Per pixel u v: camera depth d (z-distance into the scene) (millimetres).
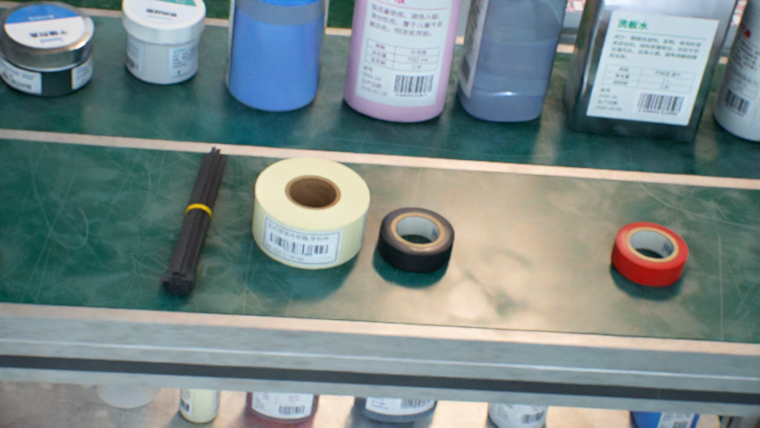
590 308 1104
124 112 1381
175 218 1124
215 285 1074
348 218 1090
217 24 1507
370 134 1401
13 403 1613
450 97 1461
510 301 1099
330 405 1664
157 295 1060
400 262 1106
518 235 1157
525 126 1440
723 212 1209
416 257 1100
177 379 1074
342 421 1649
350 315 1068
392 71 1384
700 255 1165
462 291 1101
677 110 1427
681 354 1084
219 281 1078
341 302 1077
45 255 1077
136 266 1079
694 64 1396
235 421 1630
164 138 1359
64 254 1080
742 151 1451
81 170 1152
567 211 1186
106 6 3663
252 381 1079
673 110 1427
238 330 1048
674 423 1676
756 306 1128
